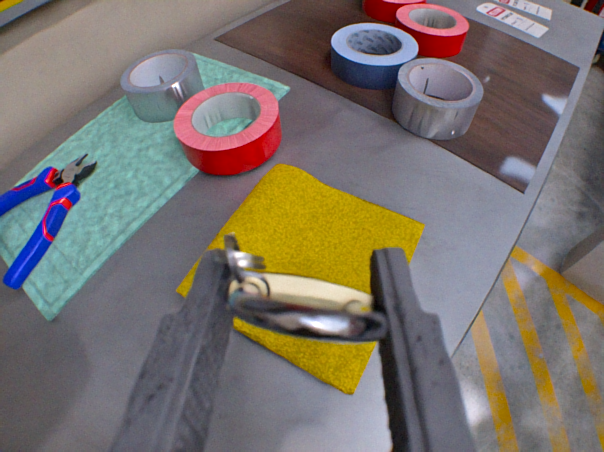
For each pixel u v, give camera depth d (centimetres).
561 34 54.8
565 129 39.5
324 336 6.7
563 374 101.7
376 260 11.6
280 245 30.1
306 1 60.0
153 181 35.8
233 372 25.4
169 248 31.6
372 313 7.7
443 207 33.2
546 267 124.2
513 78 45.3
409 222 31.3
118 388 24.7
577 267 113.5
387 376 9.3
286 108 42.1
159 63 42.7
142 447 6.5
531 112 41.0
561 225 134.5
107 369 25.5
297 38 51.7
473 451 6.2
